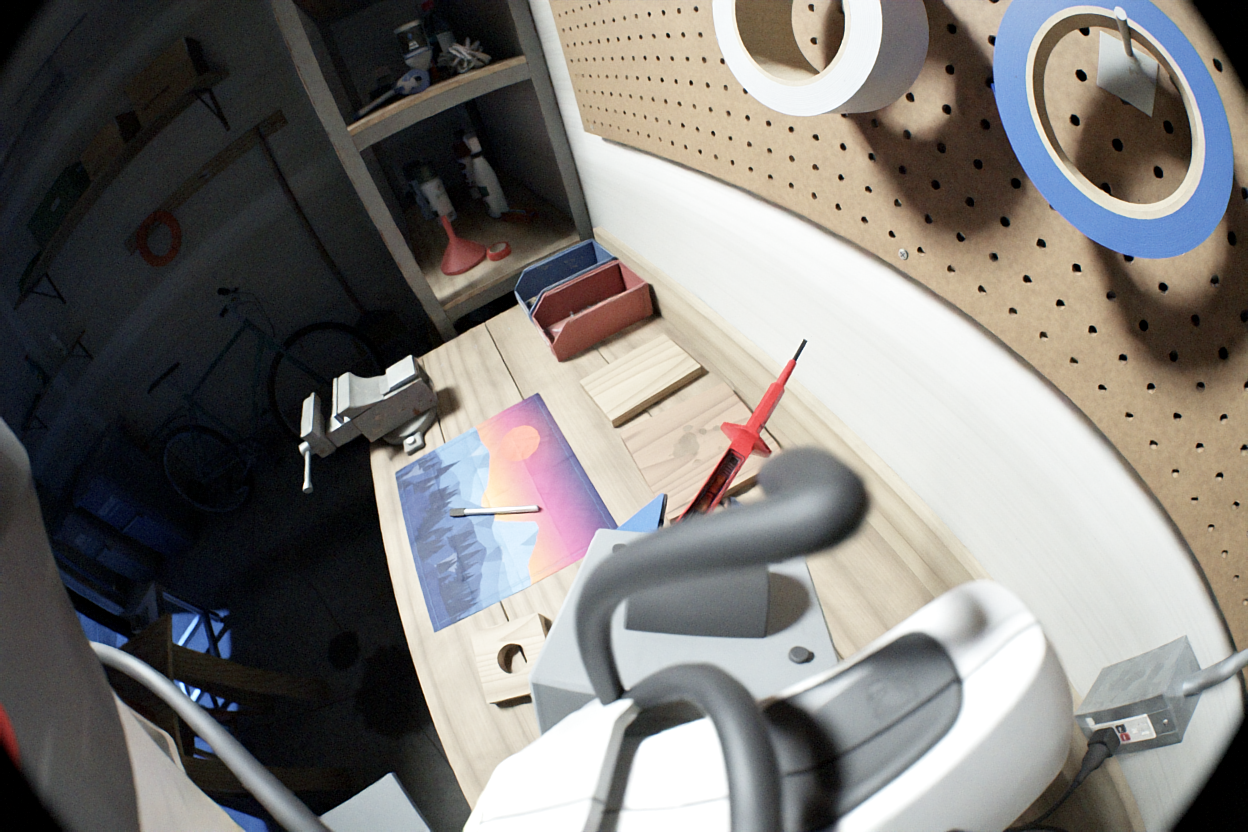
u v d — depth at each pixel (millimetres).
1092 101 70
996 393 240
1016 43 69
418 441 667
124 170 842
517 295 820
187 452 1884
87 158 556
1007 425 238
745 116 305
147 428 1613
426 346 2404
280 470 2023
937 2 109
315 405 626
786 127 274
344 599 1452
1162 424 95
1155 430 100
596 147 651
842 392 430
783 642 104
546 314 773
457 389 745
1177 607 80
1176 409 83
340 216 1722
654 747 53
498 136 1207
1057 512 206
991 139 139
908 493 375
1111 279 108
